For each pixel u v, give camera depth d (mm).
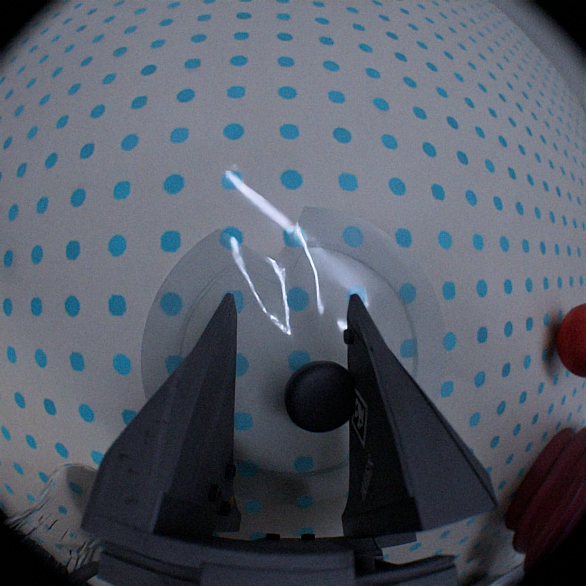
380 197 130
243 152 121
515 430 142
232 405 91
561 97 187
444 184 137
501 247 142
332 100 130
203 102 119
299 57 128
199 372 65
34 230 103
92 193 110
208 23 121
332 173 127
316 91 129
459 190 139
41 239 104
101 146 111
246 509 113
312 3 133
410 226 132
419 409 55
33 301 102
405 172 133
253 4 127
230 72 122
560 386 153
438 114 141
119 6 111
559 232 157
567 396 155
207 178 118
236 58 123
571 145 177
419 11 150
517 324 143
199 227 117
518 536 108
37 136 103
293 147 125
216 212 119
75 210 108
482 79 153
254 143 122
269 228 122
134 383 110
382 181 131
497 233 142
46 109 104
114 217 111
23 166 101
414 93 139
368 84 134
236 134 121
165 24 117
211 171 119
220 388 78
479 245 139
